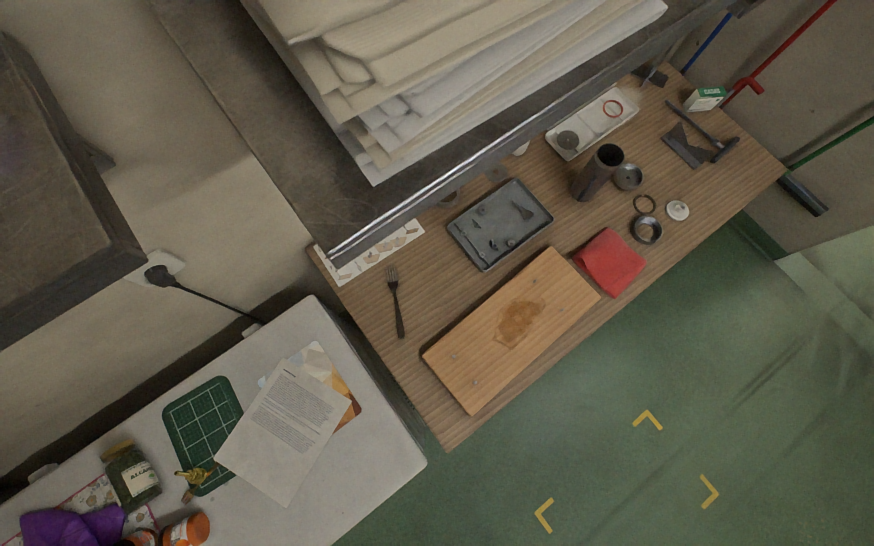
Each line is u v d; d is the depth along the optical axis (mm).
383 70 210
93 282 302
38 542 868
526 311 998
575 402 1800
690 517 1672
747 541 1650
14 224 288
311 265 1195
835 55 1362
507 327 985
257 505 914
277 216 878
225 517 905
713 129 1201
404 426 981
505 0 226
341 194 300
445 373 951
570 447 1745
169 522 901
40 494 913
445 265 1060
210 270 883
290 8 203
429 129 269
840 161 1530
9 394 791
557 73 333
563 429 1766
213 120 581
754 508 1686
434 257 1066
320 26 205
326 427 963
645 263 1066
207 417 964
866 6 1235
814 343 1897
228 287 992
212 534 895
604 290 1043
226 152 644
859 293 1974
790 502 1695
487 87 278
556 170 1150
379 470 939
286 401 979
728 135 1195
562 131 1174
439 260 1064
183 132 566
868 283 1991
